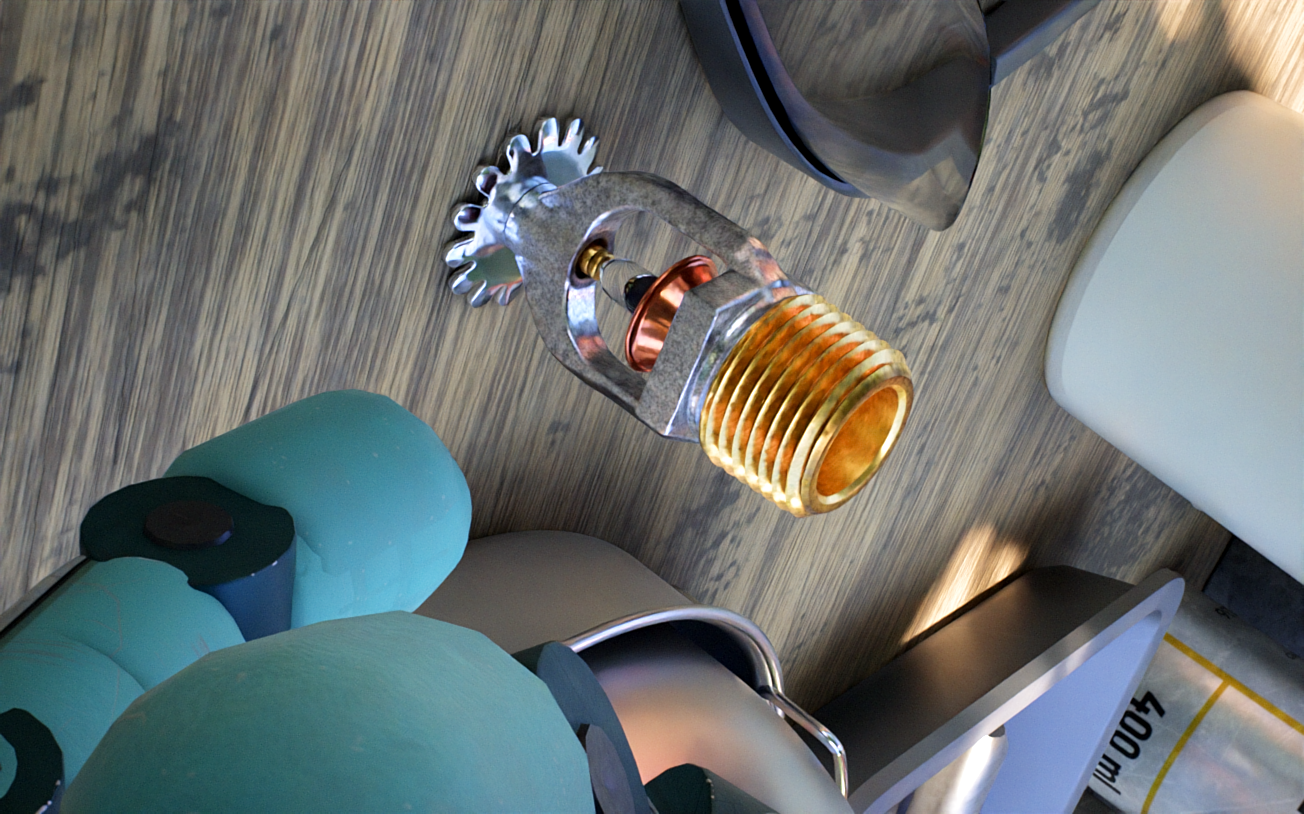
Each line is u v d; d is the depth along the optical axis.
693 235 0.221
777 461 0.210
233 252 0.204
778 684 0.309
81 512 0.208
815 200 0.294
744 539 0.342
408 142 0.215
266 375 0.219
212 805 0.083
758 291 0.216
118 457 0.207
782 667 0.389
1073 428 0.447
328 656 0.089
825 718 0.407
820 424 0.207
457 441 0.255
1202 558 0.615
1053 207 0.366
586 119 0.238
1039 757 0.508
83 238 0.187
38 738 0.135
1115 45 0.347
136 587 0.152
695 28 0.238
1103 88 0.353
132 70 0.180
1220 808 0.544
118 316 0.196
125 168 0.186
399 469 0.174
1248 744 0.542
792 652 0.389
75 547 0.210
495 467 0.266
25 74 0.171
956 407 0.384
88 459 0.204
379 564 0.171
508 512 0.275
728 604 0.352
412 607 0.181
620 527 0.304
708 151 0.263
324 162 0.207
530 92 0.227
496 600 0.254
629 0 0.232
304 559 0.165
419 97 0.213
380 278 0.225
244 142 0.196
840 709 0.411
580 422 0.277
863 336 0.215
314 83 0.199
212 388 0.213
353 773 0.084
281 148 0.201
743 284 0.216
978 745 0.474
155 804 0.084
